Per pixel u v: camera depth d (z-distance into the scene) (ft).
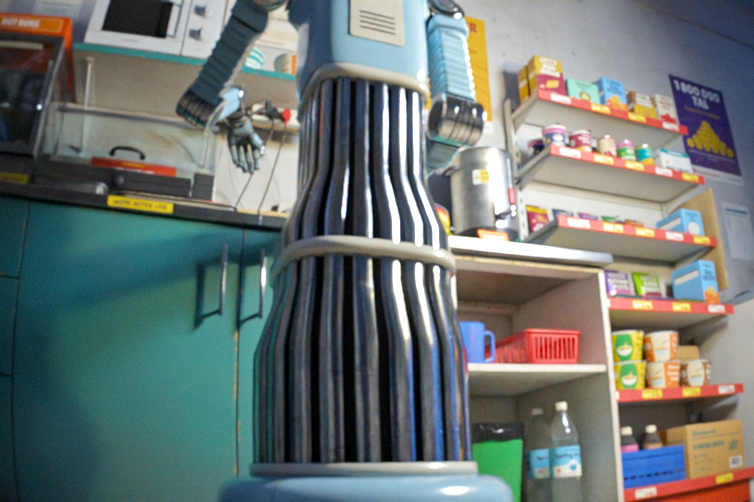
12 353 4.091
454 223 7.878
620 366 7.504
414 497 2.688
